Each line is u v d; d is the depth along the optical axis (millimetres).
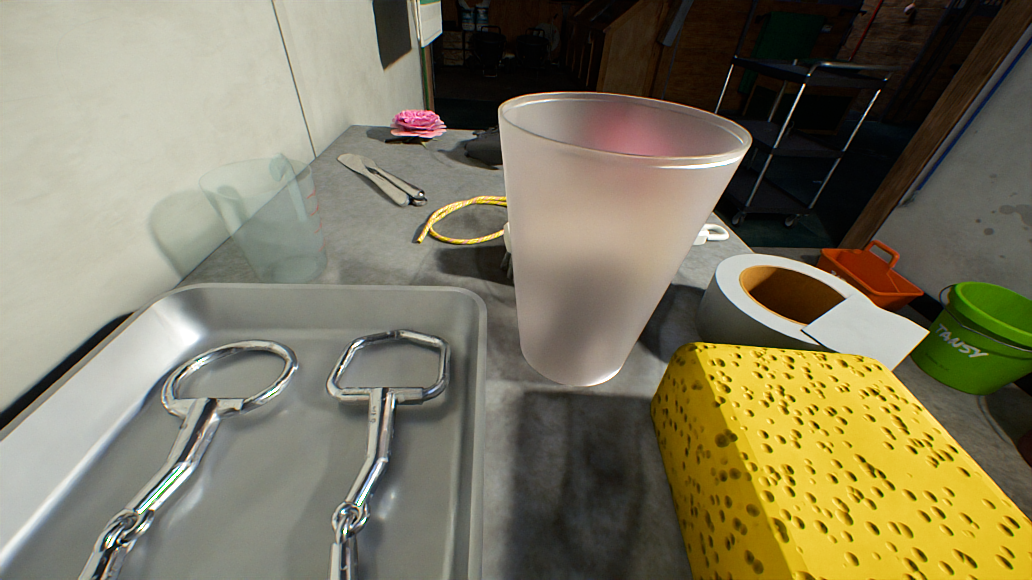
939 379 1486
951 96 1734
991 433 1313
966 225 1670
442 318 290
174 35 325
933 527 138
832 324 260
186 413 215
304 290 273
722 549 151
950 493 149
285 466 210
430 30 933
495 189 530
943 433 171
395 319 288
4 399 214
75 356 251
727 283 294
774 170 3419
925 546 133
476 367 226
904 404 182
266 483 202
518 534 191
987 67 1609
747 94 4820
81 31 252
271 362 266
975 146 1643
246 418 231
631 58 4825
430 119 645
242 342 266
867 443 164
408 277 357
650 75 4923
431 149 648
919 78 5023
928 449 164
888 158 3941
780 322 260
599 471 219
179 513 189
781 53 4540
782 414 173
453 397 252
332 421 233
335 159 585
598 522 198
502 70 7023
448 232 428
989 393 1436
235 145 405
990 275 1588
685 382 197
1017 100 1513
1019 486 1165
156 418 228
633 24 4600
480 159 594
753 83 4740
